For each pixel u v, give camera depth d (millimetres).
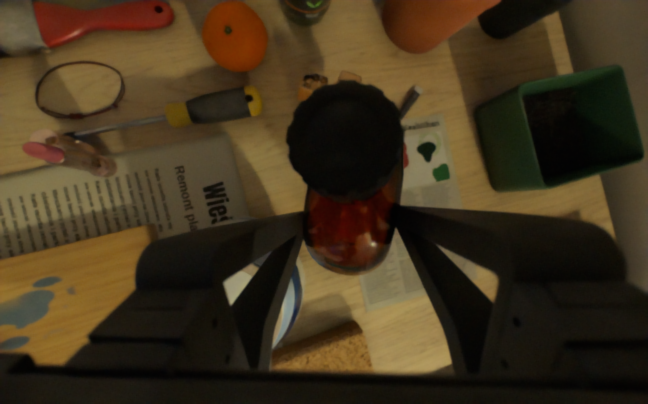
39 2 255
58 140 216
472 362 69
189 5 294
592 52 383
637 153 323
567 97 367
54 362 239
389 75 336
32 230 256
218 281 56
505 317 50
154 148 280
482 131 346
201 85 293
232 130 297
